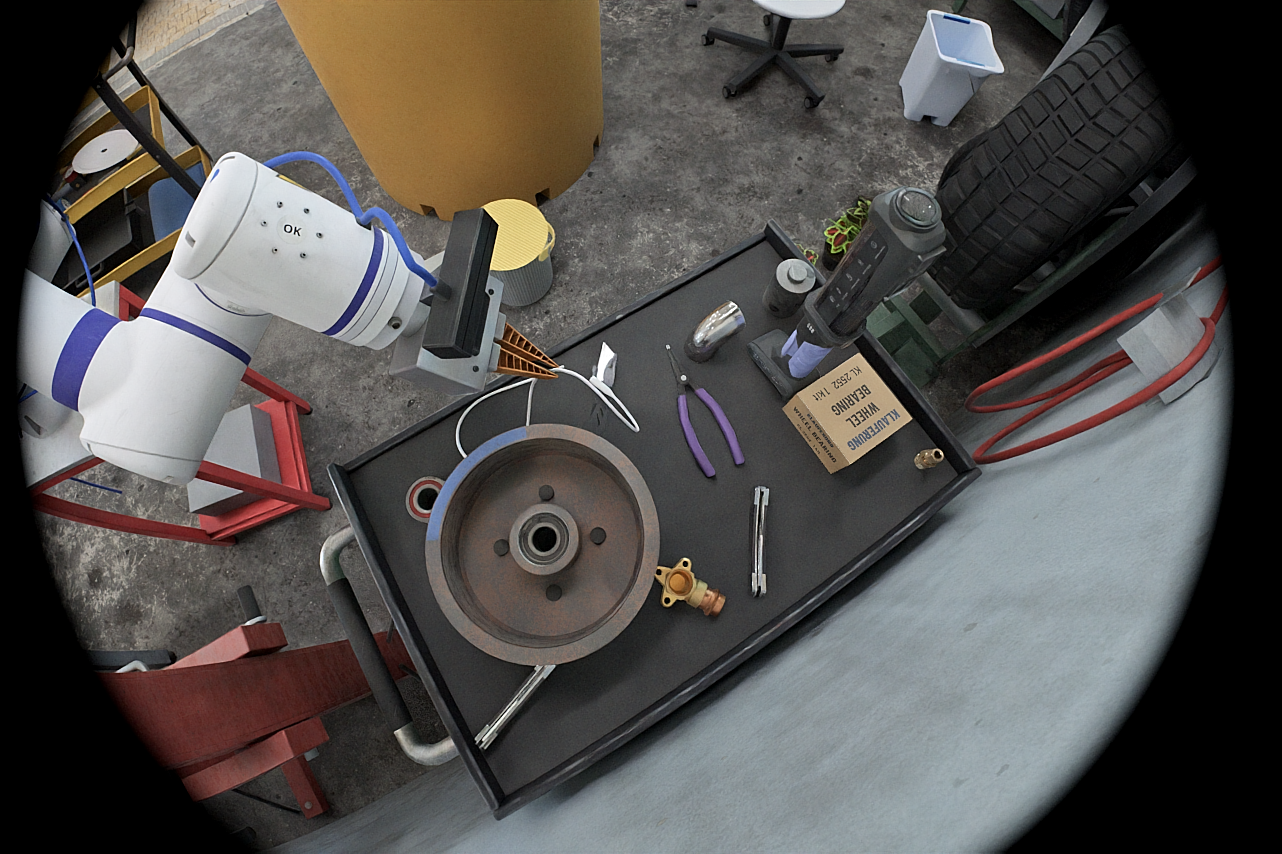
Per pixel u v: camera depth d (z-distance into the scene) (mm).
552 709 552
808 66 2239
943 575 495
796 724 401
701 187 1983
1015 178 707
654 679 564
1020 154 696
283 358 1721
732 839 297
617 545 580
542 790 497
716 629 583
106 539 1486
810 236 1909
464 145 1568
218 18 2429
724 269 751
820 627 596
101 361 357
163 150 1434
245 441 1362
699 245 1888
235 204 324
